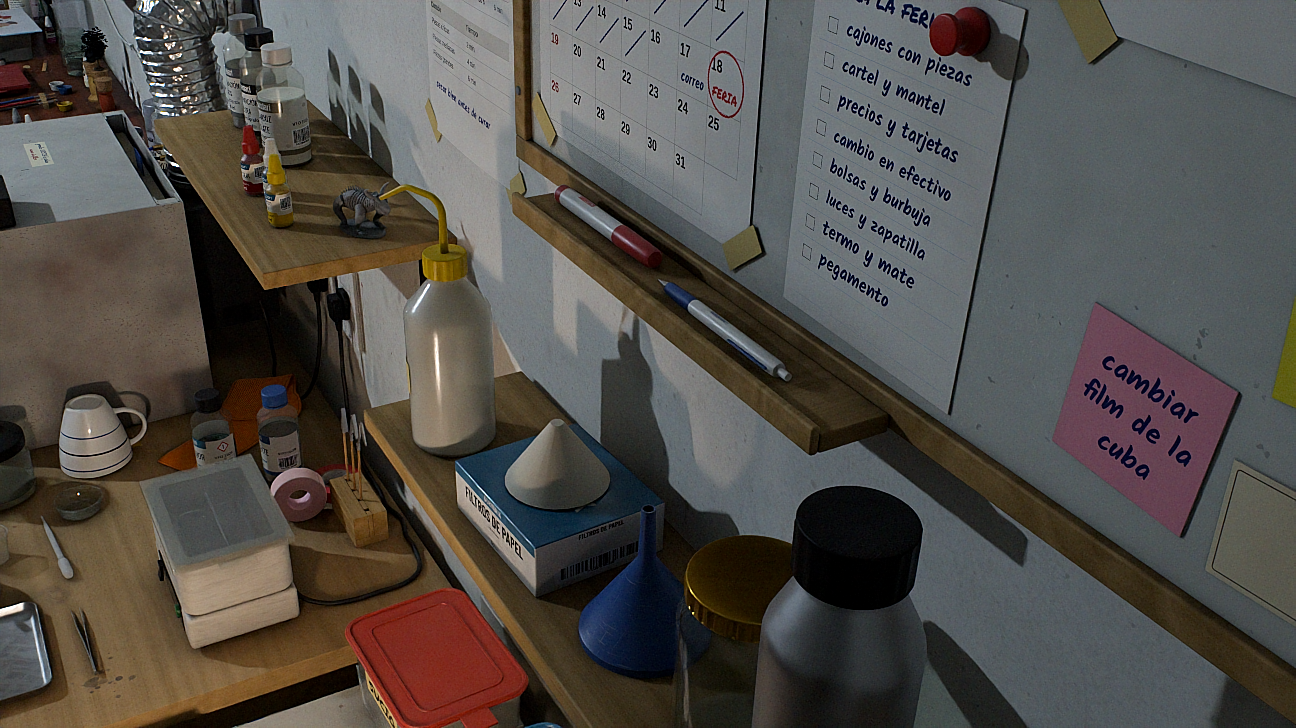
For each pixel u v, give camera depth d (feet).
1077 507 1.917
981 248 1.973
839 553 1.752
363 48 4.631
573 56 3.053
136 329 5.763
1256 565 1.649
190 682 4.488
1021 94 1.828
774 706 1.907
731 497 2.948
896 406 2.223
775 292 2.516
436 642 4.183
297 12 5.315
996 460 2.054
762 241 2.515
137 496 5.475
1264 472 1.611
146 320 5.769
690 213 2.732
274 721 4.334
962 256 2.010
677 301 2.588
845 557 1.747
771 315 2.513
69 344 5.637
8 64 11.189
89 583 4.952
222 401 6.194
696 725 2.591
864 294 2.256
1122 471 1.816
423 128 4.251
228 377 6.402
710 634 2.805
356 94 4.837
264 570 4.598
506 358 4.050
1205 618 1.725
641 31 2.740
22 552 5.112
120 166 5.982
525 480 3.014
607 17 2.859
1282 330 1.543
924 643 1.889
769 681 1.904
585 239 2.893
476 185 3.937
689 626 2.752
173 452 5.759
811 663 1.828
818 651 1.824
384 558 5.141
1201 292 1.634
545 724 3.863
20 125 6.468
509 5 3.408
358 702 4.424
